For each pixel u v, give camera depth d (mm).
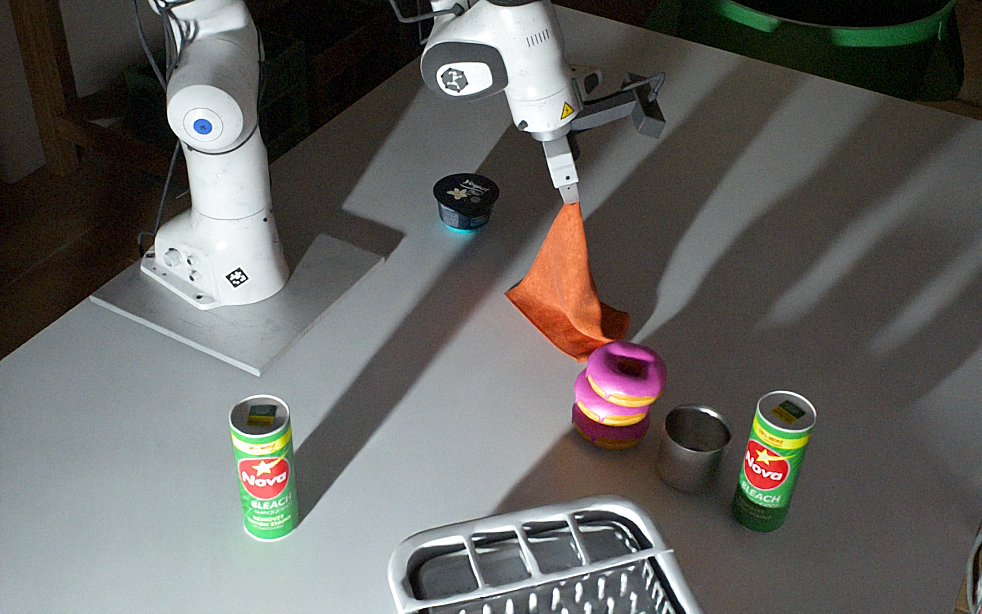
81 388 1582
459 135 2122
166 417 1545
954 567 1399
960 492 1493
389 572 1271
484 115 2181
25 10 3009
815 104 2258
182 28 1518
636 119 1492
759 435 1346
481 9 1416
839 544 1420
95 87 3449
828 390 1632
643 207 1965
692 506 1459
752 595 1357
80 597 1322
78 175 3340
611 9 4307
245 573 1355
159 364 1624
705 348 1692
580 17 2515
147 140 3234
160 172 3124
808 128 2187
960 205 2004
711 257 1863
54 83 3177
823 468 1517
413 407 1576
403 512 1435
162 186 3312
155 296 1718
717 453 1428
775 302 1780
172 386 1591
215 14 1475
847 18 3015
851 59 2525
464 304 1749
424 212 1931
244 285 1698
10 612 1303
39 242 3089
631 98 1513
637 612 1284
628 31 2472
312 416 1556
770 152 2116
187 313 1691
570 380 1629
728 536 1424
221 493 1448
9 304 2890
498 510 1442
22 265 3011
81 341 1655
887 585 1375
